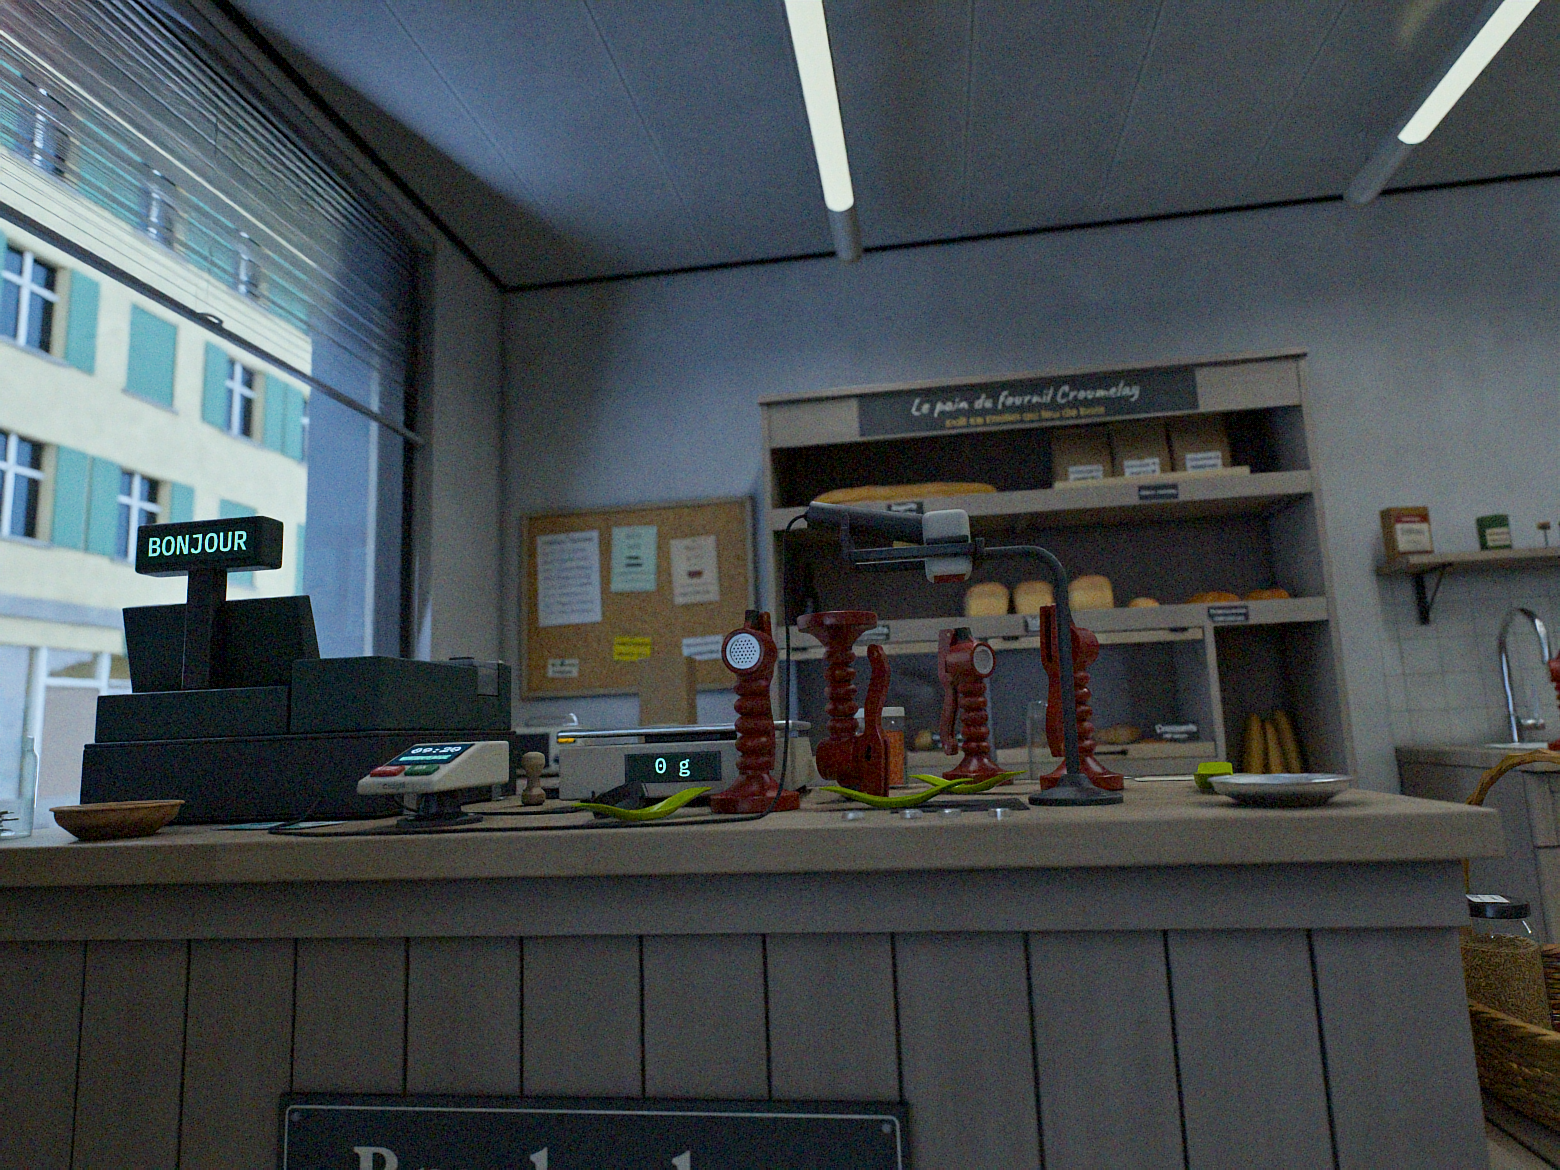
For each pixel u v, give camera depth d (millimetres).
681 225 2969
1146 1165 845
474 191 2744
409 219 2763
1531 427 2789
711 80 2319
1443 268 2890
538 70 2261
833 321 3158
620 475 3193
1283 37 2250
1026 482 2959
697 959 929
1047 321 3050
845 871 900
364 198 2588
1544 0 2164
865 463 3044
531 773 1328
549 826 936
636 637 3086
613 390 3241
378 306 2605
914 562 1115
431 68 2241
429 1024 960
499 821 1070
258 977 993
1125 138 2616
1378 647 2766
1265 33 2234
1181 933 868
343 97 2328
